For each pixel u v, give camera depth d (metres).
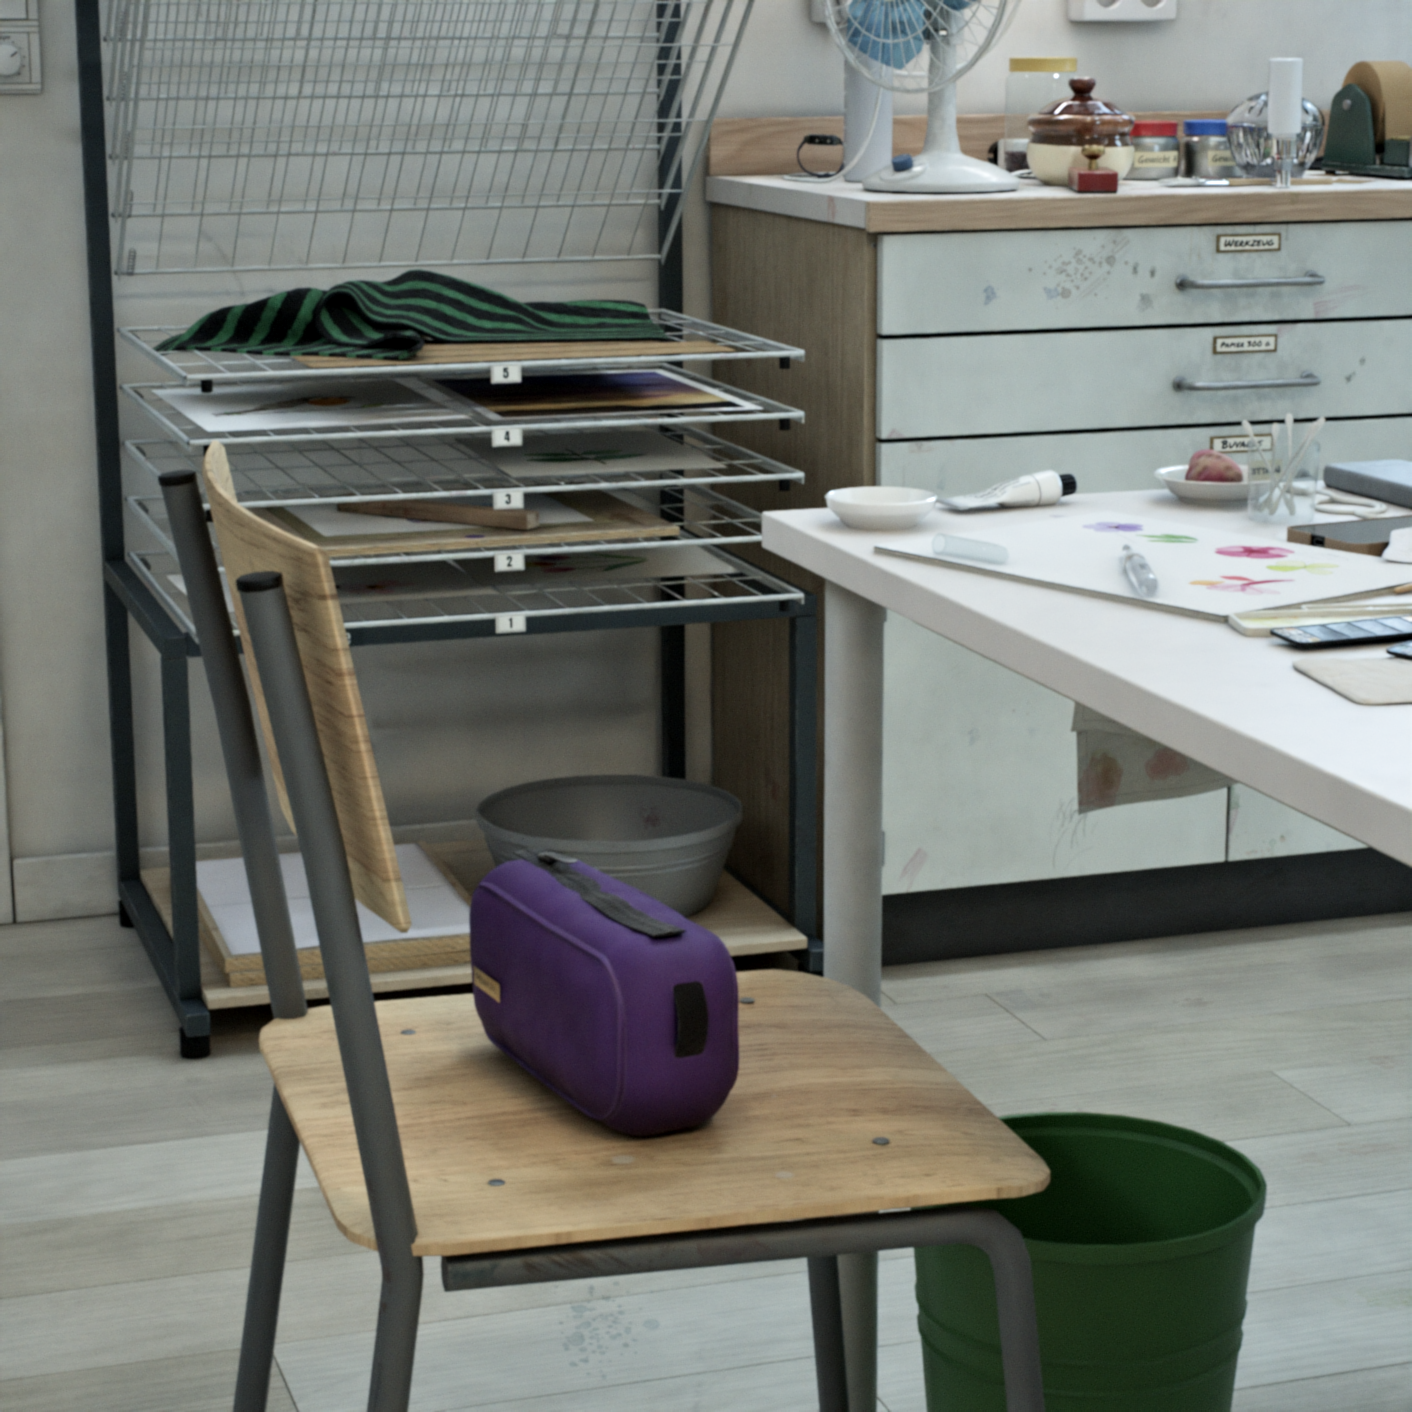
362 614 3.741
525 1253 1.583
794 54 3.763
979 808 3.423
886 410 3.287
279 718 1.489
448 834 3.821
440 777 3.816
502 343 3.308
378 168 3.632
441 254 3.678
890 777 3.380
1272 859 3.626
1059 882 3.543
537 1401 2.398
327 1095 1.770
